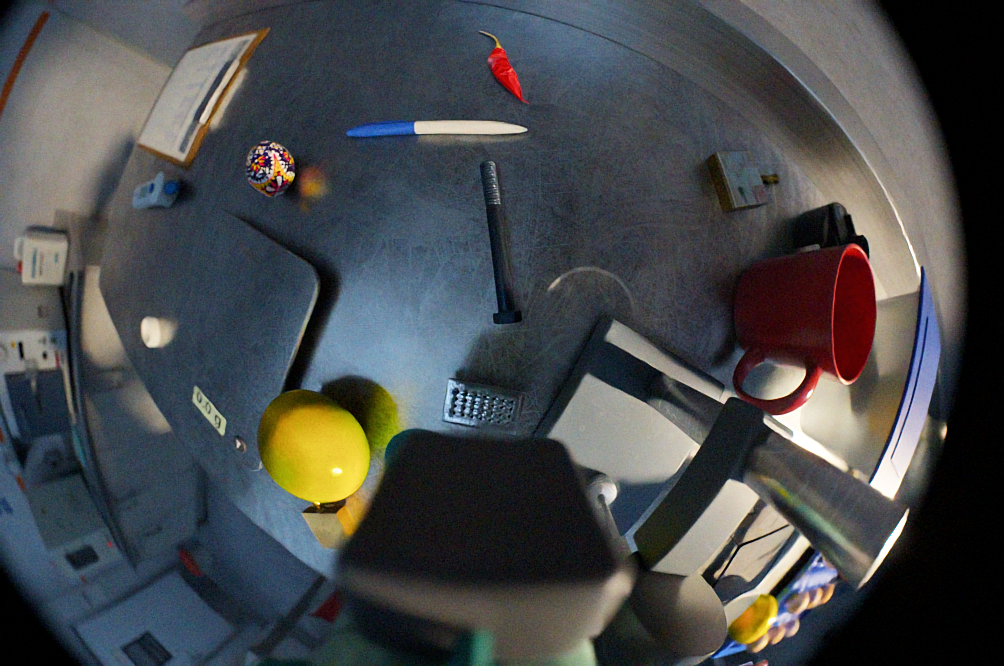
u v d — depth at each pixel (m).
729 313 0.158
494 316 0.187
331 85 0.233
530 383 0.191
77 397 0.506
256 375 0.220
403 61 0.218
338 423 0.173
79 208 0.654
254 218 0.246
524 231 0.194
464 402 0.189
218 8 0.268
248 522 1.397
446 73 0.209
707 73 0.142
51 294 0.488
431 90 0.211
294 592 1.334
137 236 0.317
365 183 0.220
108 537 0.575
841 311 0.081
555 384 0.187
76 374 0.491
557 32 0.189
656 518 0.078
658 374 0.153
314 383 0.227
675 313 0.170
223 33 0.301
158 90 0.789
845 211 0.088
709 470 0.068
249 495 0.249
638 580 0.057
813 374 0.074
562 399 0.171
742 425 0.063
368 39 0.228
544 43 0.191
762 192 0.135
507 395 0.183
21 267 0.317
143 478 0.878
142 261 0.307
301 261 0.211
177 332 0.276
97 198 0.740
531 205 0.194
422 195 0.210
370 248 0.218
